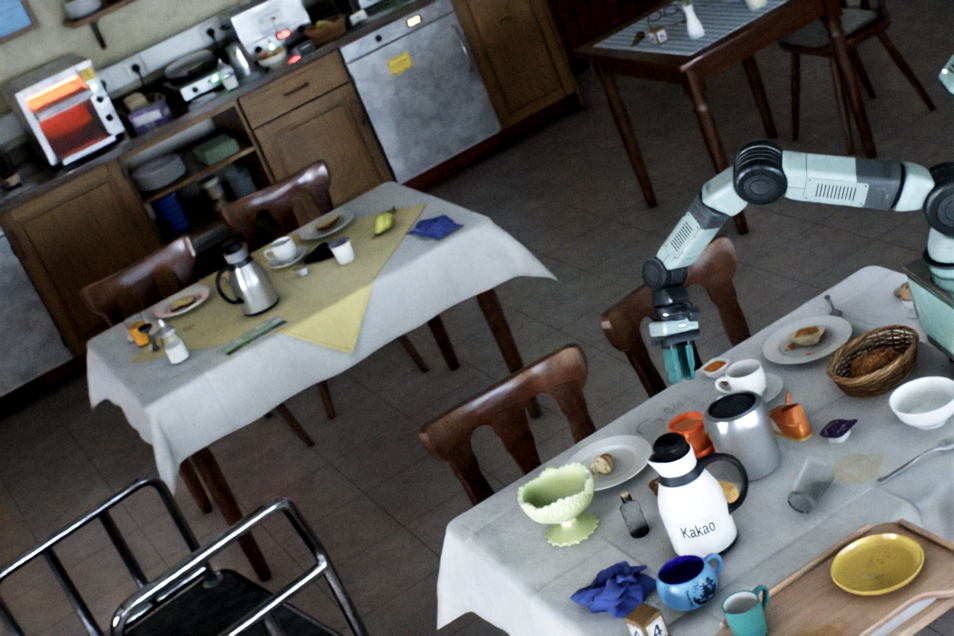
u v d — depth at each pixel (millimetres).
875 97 6725
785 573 2798
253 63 7365
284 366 4737
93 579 5391
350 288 4830
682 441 2855
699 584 2771
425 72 7572
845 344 3439
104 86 7460
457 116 7699
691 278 4013
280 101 7307
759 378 3323
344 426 5745
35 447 6649
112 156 7000
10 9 7277
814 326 3503
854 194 2992
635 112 7694
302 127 7387
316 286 4954
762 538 2916
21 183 7063
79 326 7131
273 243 5245
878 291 3598
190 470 5452
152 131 7055
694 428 3203
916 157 6027
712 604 2795
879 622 2573
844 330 3456
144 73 7564
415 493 5110
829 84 7068
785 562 2827
